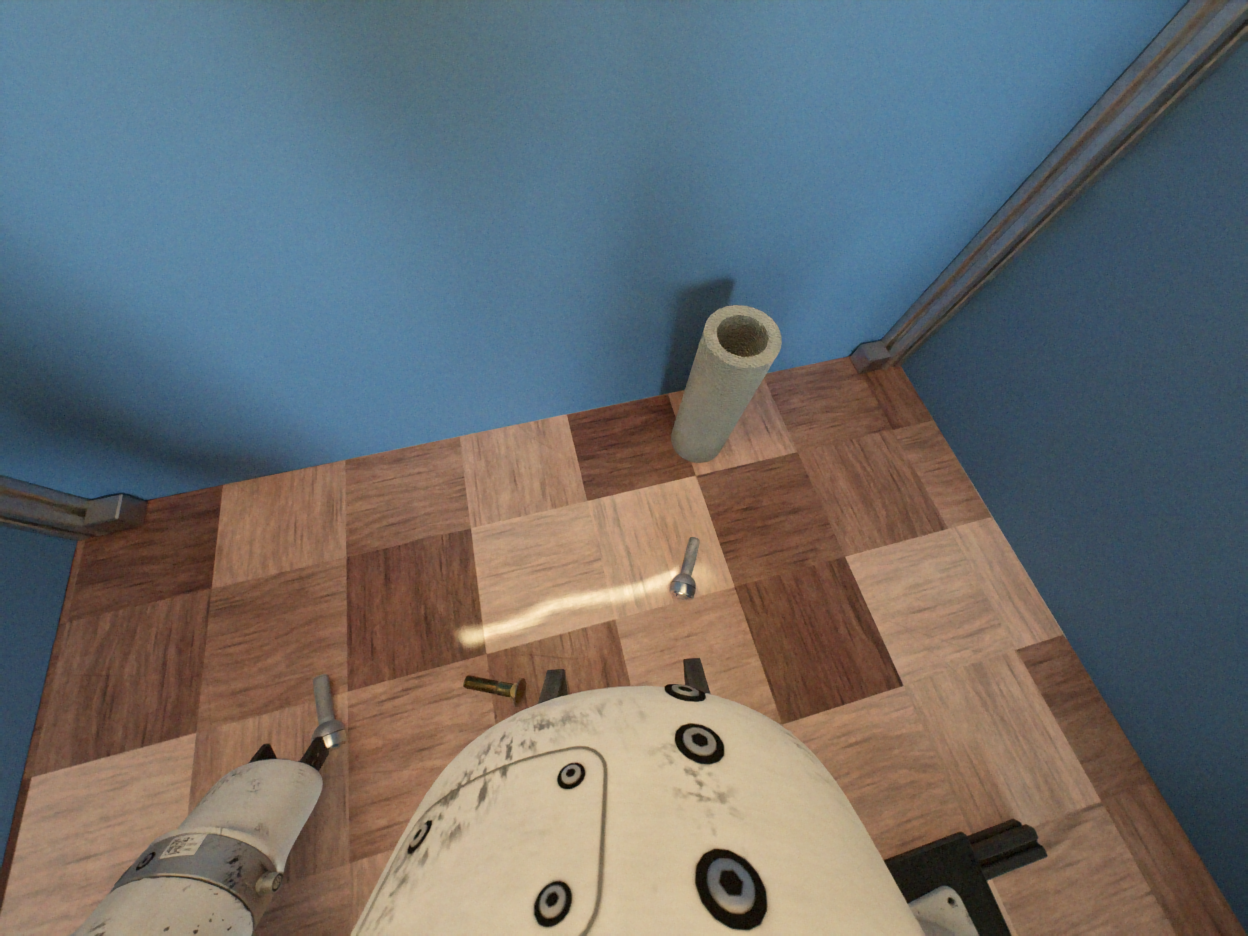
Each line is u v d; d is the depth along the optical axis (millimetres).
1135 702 375
